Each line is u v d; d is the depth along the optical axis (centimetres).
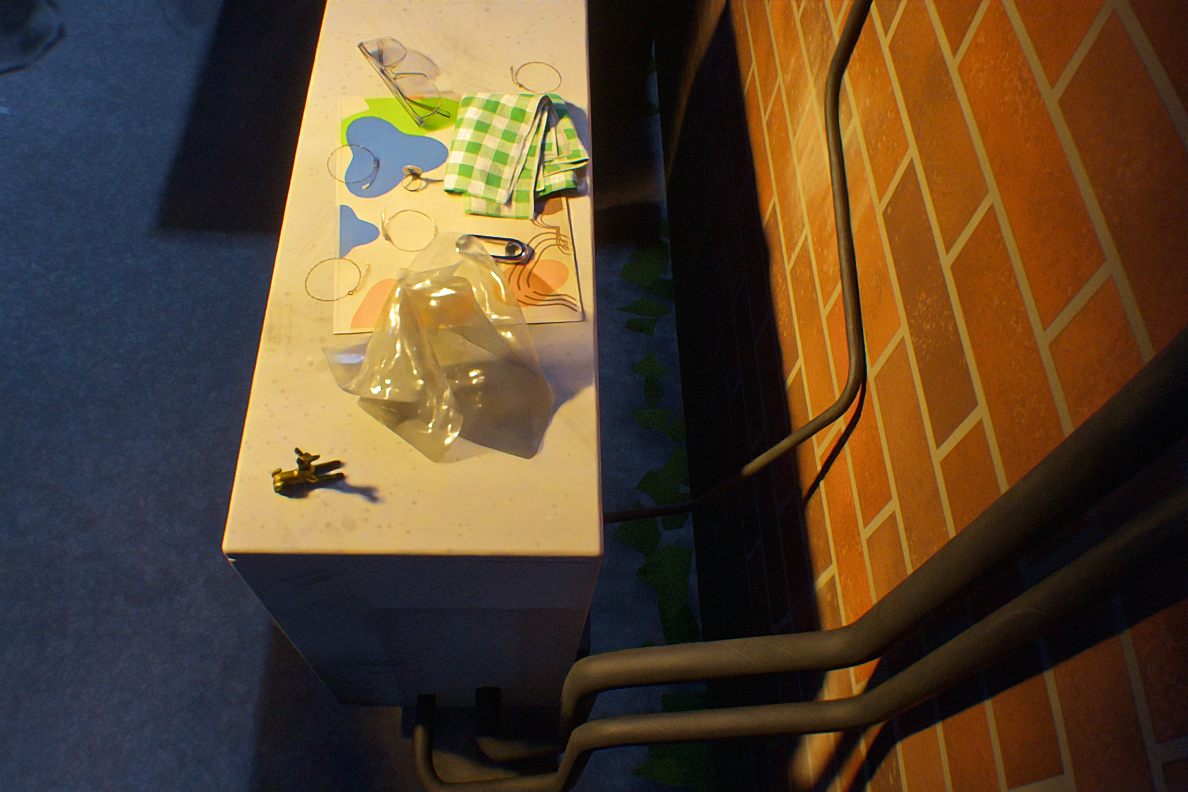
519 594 81.5
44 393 152.9
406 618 87.3
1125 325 43.6
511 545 72.9
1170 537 35.4
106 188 175.7
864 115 78.7
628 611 141.3
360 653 98.5
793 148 99.2
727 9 132.8
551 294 85.2
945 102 63.3
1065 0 48.2
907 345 69.1
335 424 77.2
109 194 175.0
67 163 178.3
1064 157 48.9
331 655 99.1
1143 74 41.8
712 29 143.2
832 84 84.2
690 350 154.5
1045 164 50.8
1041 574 50.5
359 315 82.6
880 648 64.4
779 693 100.0
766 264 108.9
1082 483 40.6
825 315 87.6
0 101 185.9
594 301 85.6
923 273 66.6
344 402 78.3
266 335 81.1
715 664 71.1
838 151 83.2
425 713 115.6
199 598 137.8
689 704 134.8
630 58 174.4
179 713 129.4
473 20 103.6
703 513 141.1
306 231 87.1
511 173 90.8
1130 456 37.8
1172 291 40.1
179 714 129.3
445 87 98.0
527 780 104.1
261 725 129.5
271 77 193.4
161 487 146.2
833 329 85.3
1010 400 54.4
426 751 113.6
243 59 195.6
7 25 197.7
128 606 136.4
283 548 71.6
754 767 109.4
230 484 147.3
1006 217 55.1
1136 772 41.1
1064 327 48.9
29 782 122.7
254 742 128.3
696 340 149.5
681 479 152.9
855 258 80.2
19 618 134.0
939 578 53.6
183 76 192.0
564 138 93.4
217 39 198.3
